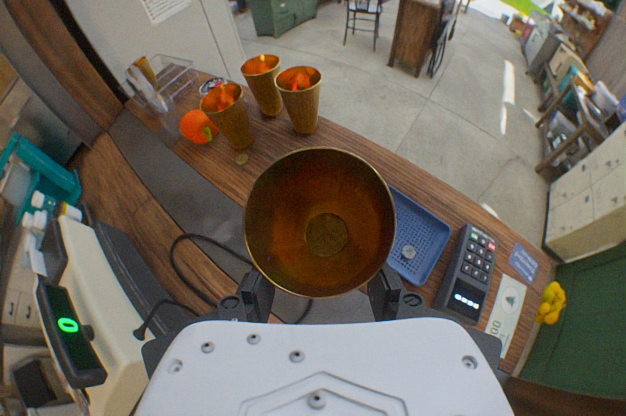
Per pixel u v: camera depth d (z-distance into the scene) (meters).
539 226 1.224
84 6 0.260
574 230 0.818
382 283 0.105
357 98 1.750
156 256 0.375
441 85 1.830
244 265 0.364
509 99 1.789
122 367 0.139
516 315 0.291
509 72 2.038
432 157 1.490
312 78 0.384
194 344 0.052
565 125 1.205
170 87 0.601
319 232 0.238
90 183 0.469
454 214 0.381
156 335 0.227
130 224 0.406
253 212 0.128
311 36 2.271
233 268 0.362
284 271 0.132
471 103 1.731
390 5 2.820
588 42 0.937
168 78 0.631
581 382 0.335
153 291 0.301
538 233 1.203
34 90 0.231
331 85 1.833
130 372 0.150
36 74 0.217
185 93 0.566
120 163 0.485
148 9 0.494
